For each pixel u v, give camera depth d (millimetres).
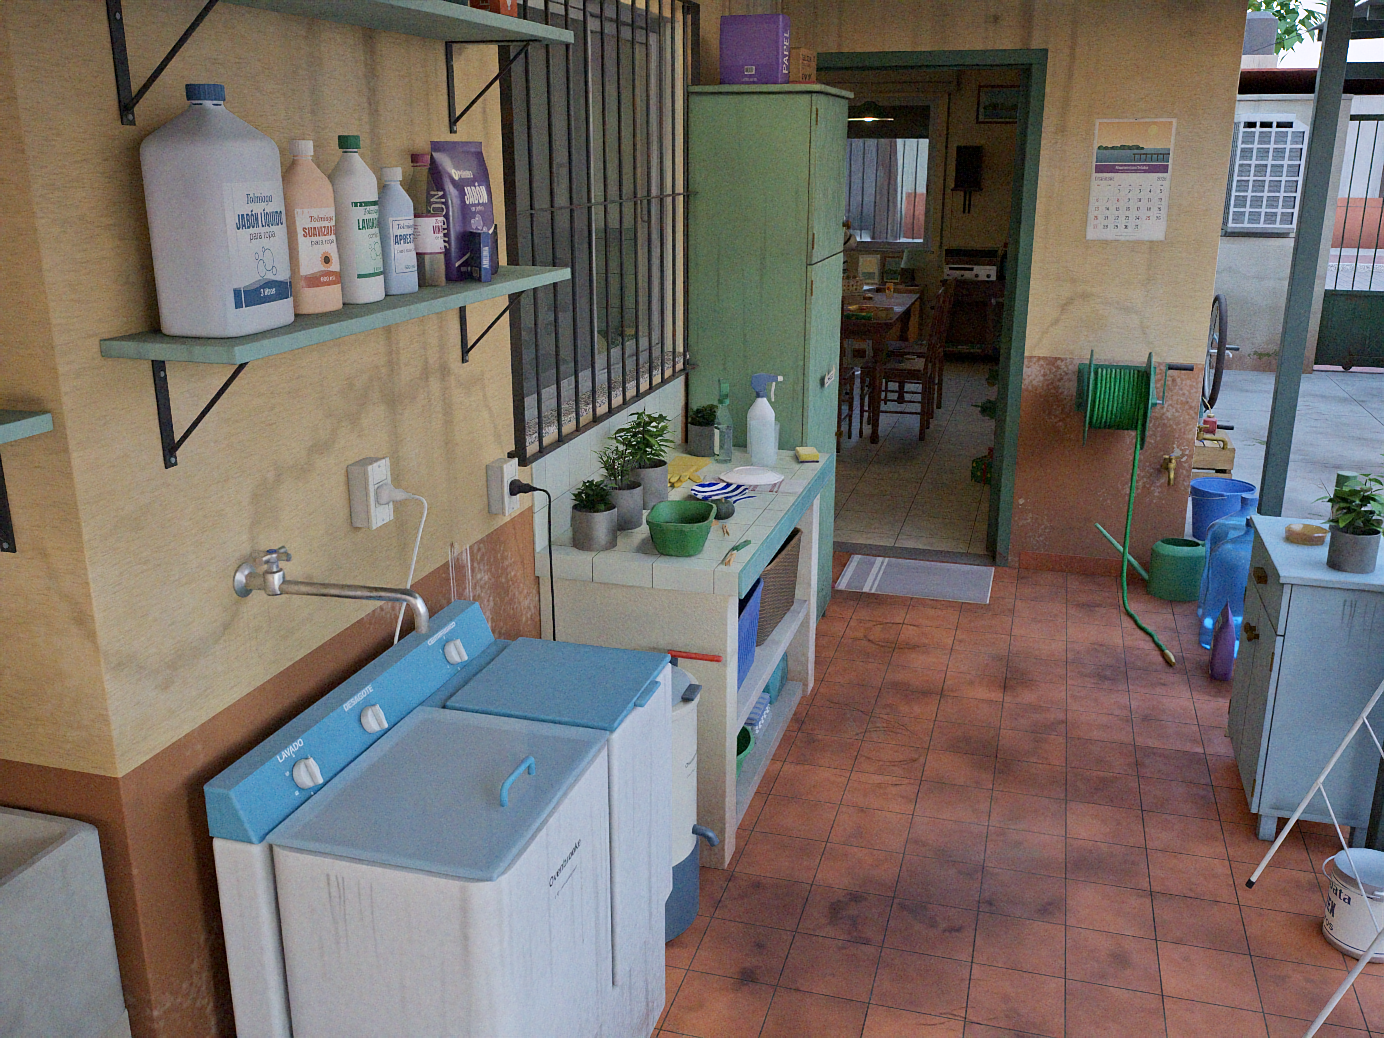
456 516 2553
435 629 2275
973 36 4787
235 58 1764
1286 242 5593
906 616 4760
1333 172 9495
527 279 2315
